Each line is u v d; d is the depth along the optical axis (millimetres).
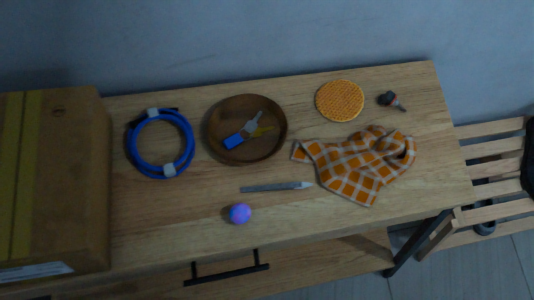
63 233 792
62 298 1384
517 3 1193
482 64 1401
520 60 1440
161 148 1029
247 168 1049
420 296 1781
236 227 991
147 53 998
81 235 797
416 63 1258
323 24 1069
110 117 1035
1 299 932
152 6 896
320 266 1575
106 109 1040
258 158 1057
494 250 1915
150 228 955
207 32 993
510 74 1498
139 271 934
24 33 866
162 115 1040
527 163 1632
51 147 848
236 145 1055
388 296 1758
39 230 787
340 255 1604
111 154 995
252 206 1016
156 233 954
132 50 979
